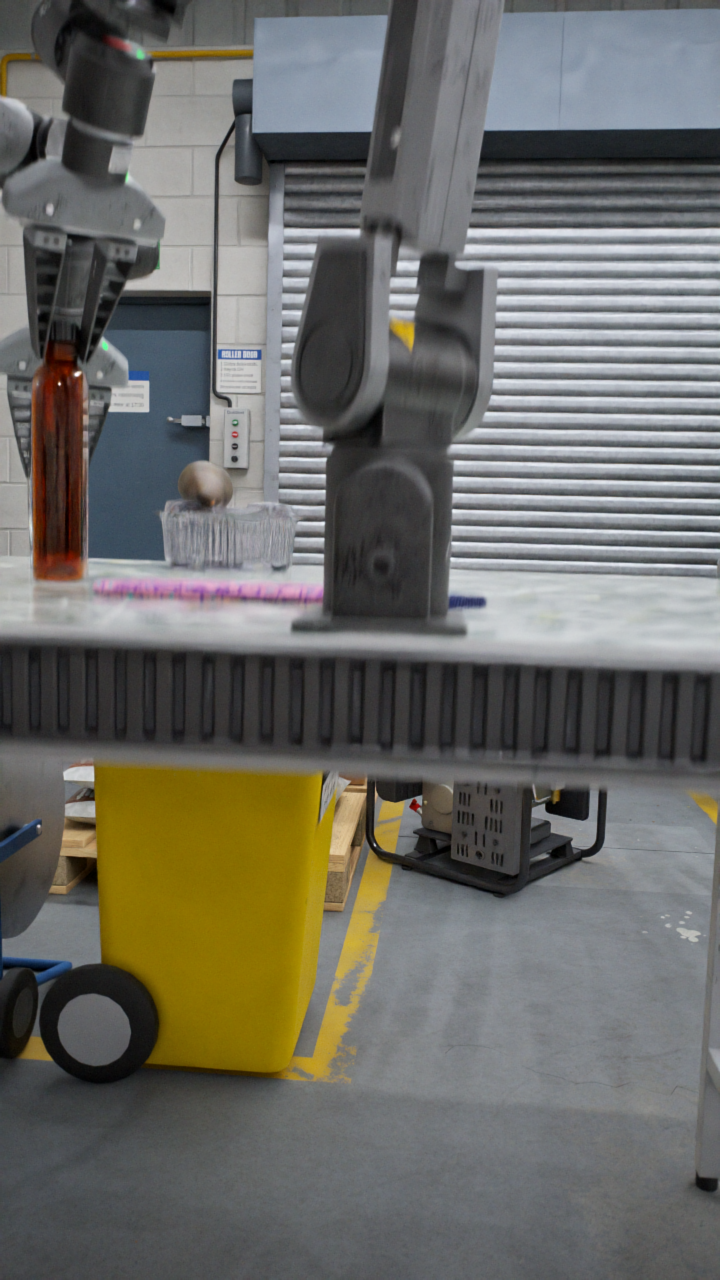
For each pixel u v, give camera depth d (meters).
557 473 4.612
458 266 0.493
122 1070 1.647
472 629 0.491
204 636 0.445
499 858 2.589
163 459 5.001
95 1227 1.322
